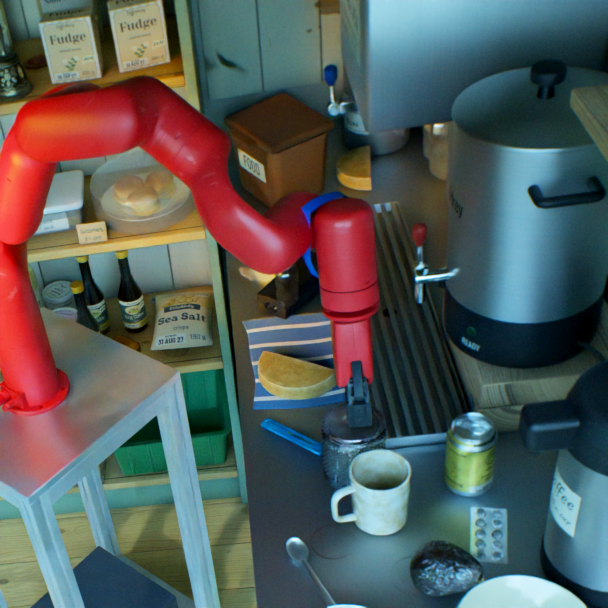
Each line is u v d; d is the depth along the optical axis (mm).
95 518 2341
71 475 1669
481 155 1261
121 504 2746
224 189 1271
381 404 1552
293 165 1966
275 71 2191
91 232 2147
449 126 1843
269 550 1413
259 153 1967
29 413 1749
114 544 2427
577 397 1112
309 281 1787
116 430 1704
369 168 2034
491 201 1287
